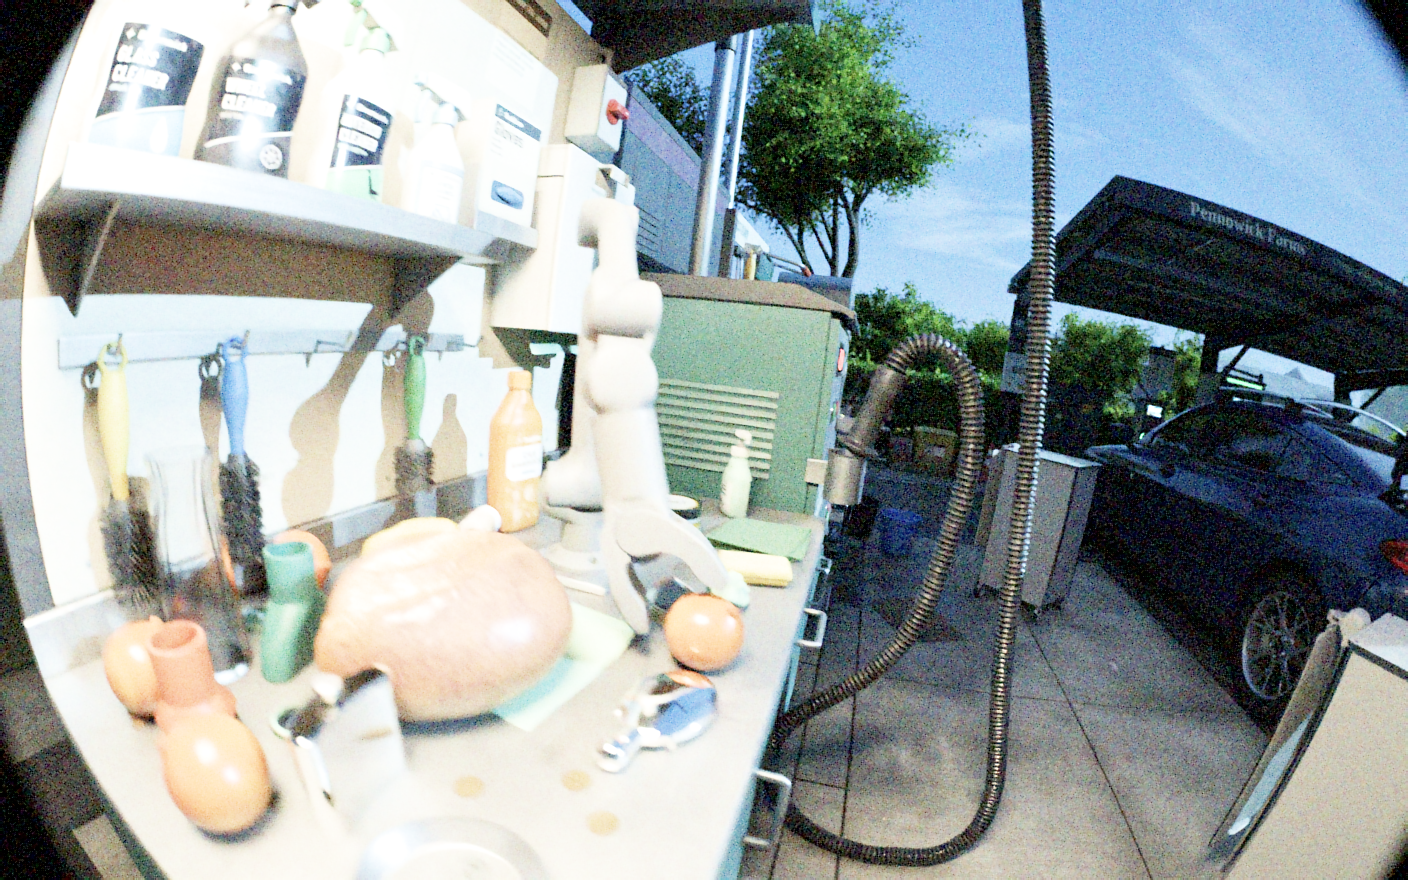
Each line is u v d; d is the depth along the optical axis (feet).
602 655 1.771
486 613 1.280
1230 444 17.708
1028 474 3.309
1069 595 10.190
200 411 1.410
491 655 1.248
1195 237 12.333
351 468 2.172
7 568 2.732
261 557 1.562
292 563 1.315
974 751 5.414
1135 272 15.747
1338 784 1.782
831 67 40.706
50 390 0.830
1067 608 9.523
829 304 3.629
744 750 1.390
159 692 0.883
